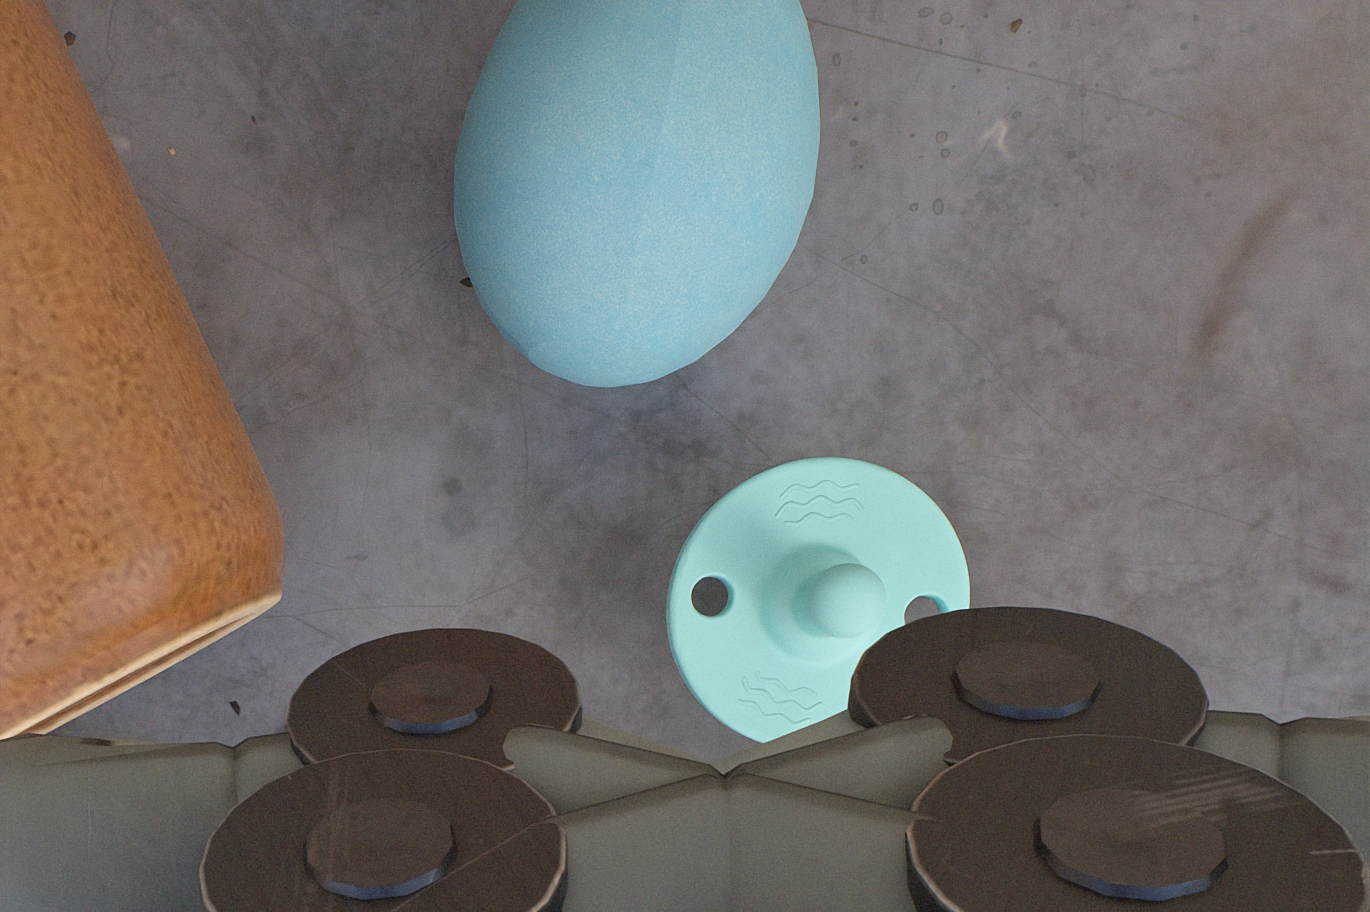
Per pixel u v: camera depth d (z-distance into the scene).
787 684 0.267
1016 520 0.288
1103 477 0.285
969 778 0.070
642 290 0.241
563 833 0.072
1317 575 0.283
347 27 0.291
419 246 0.295
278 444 0.304
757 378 0.291
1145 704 0.074
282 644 0.310
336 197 0.296
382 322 0.298
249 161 0.297
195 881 0.082
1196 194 0.276
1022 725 0.074
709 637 0.268
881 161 0.282
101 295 0.231
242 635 0.311
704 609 0.298
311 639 0.309
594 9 0.234
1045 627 0.080
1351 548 0.282
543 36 0.238
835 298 0.287
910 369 0.287
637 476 0.296
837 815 0.070
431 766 0.077
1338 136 0.272
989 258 0.282
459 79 0.289
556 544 0.300
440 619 0.305
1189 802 0.067
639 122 0.230
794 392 0.290
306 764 0.081
